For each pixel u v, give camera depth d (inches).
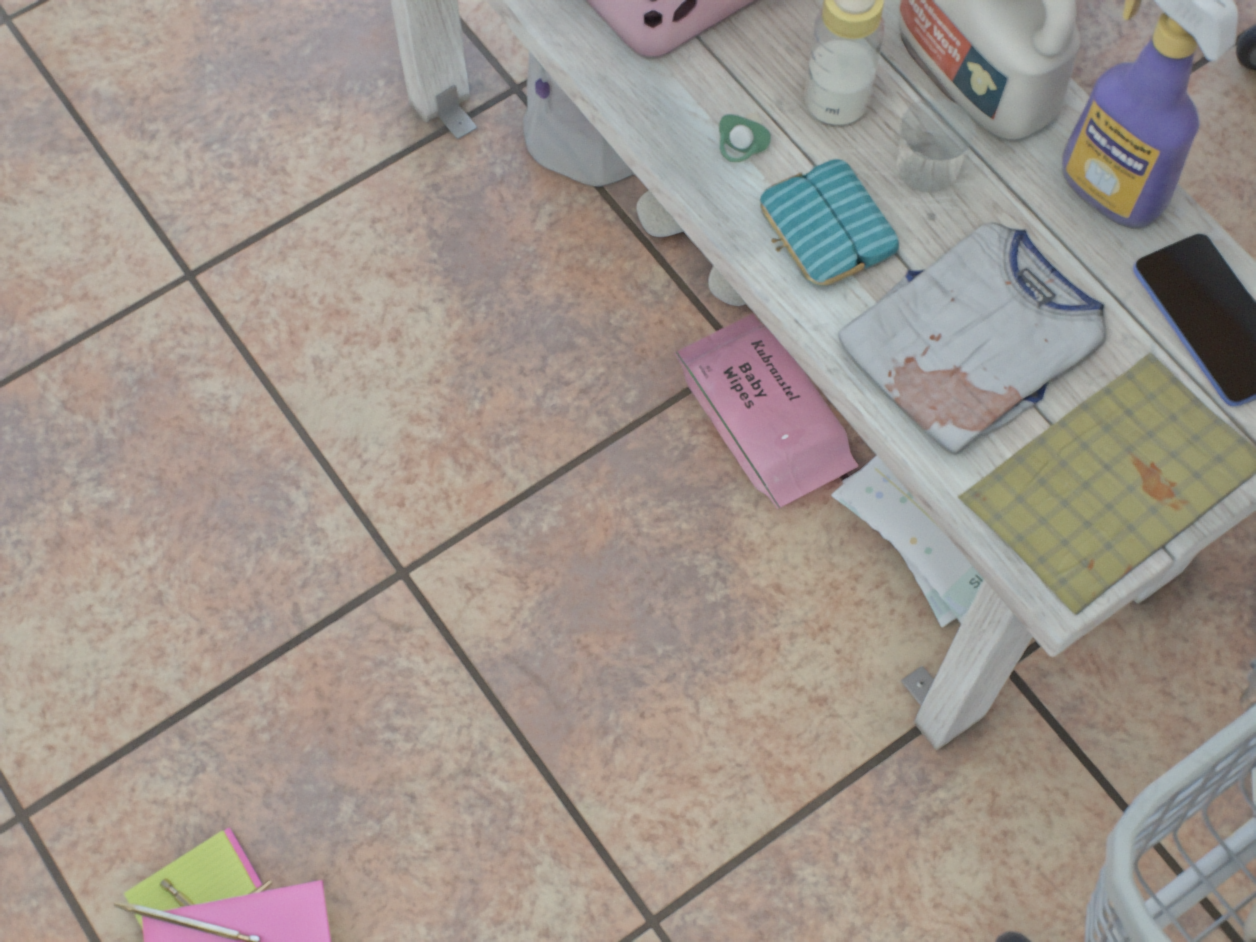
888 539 73.84
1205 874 51.10
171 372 78.28
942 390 56.76
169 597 73.91
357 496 75.79
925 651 72.87
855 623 73.38
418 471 76.27
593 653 72.86
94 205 81.88
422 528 75.17
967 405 56.40
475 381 78.06
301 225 81.41
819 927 68.26
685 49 63.06
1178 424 56.77
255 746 71.27
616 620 73.45
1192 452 56.38
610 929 68.25
